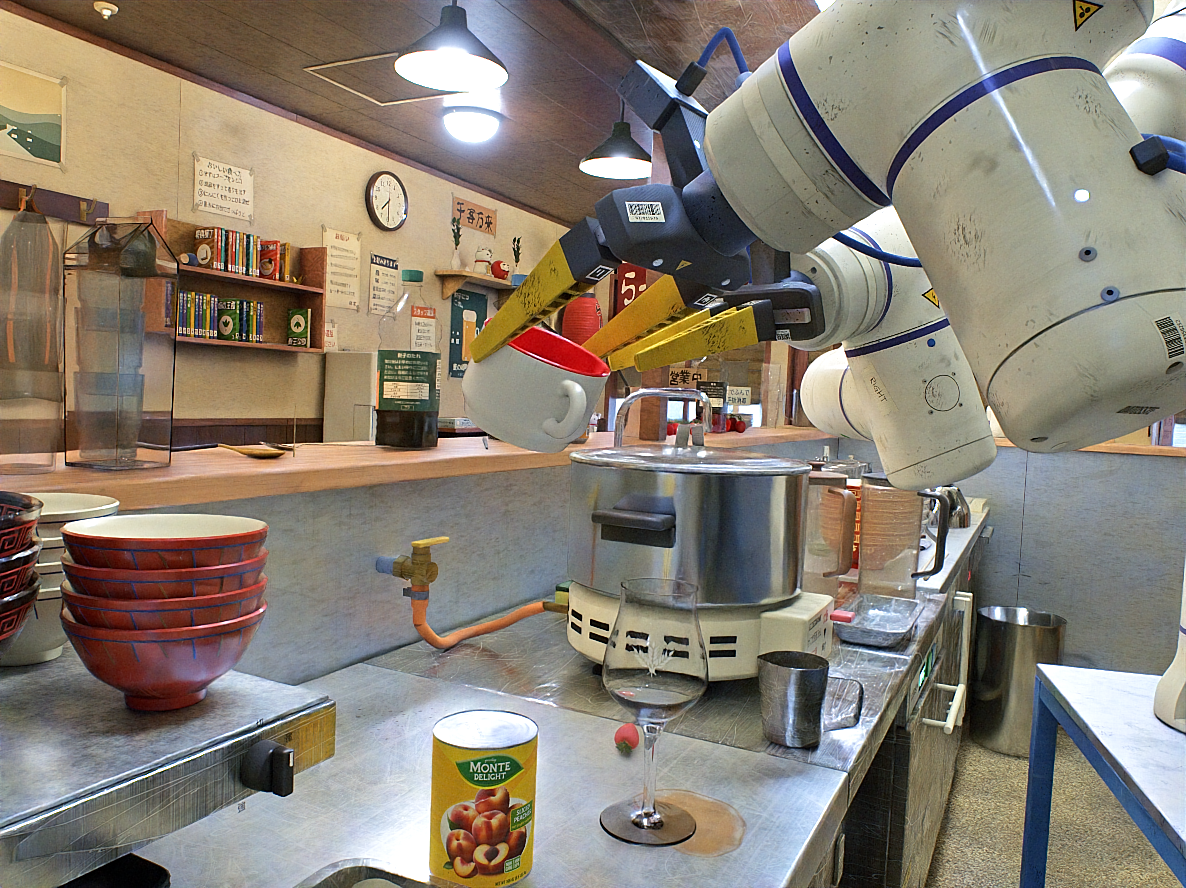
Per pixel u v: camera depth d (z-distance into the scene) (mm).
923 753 1412
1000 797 2645
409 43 3118
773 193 449
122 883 561
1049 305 337
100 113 3185
